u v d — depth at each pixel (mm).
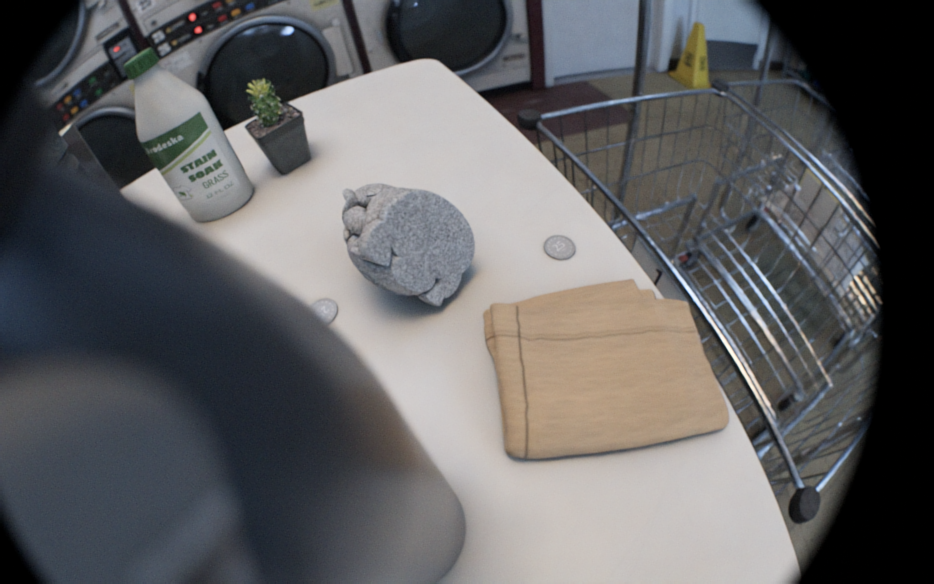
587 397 218
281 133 371
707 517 177
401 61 1628
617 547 184
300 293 319
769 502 167
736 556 157
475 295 290
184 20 1152
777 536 153
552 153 1660
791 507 259
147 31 1110
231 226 385
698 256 1213
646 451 210
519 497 213
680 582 161
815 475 283
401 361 272
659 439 201
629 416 207
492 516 210
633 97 650
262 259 349
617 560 180
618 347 231
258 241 363
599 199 1471
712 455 197
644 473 203
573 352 235
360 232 244
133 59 239
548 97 1933
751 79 1972
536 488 213
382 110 455
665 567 169
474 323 278
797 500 254
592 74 2050
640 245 493
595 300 253
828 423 808
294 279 328
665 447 208
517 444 212
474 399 250
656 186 1467
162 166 329
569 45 1879
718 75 1999
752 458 187
